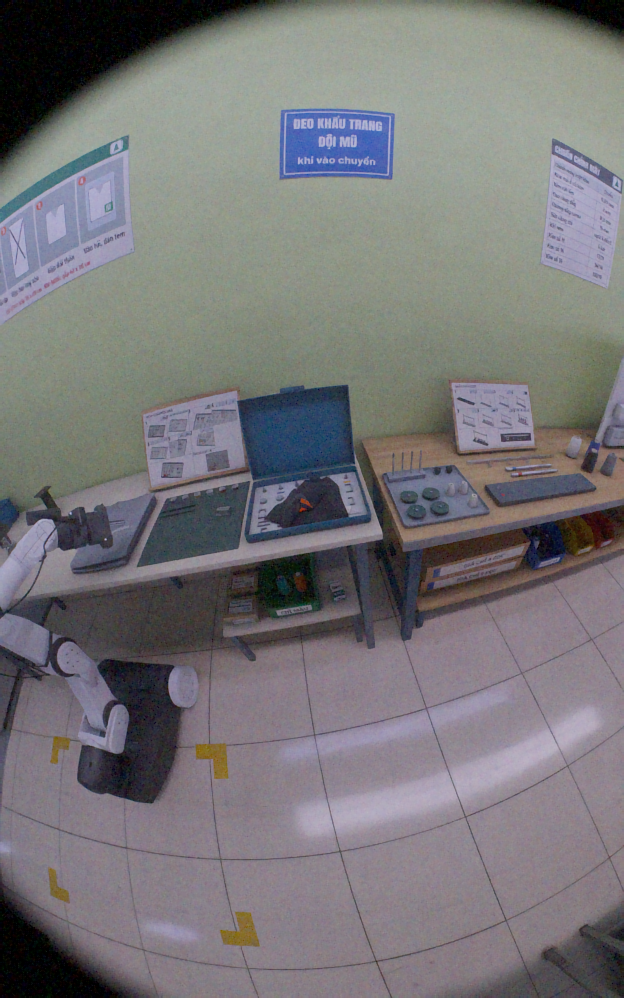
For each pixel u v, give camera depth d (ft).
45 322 1.554
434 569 4.134
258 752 3.156
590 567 5.821
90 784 1.524
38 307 1.371
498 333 3.769
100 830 1.581
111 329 2.135
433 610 5.059
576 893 1.633
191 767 2.789
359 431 4.326
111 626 4.156
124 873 1.262
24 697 2.461
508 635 4.692
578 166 1.890
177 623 4.475
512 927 1.441
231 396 3.135
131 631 4.177
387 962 1.161
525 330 3.806
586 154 1.717
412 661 4.359
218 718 3.412
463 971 1.014
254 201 1.846
